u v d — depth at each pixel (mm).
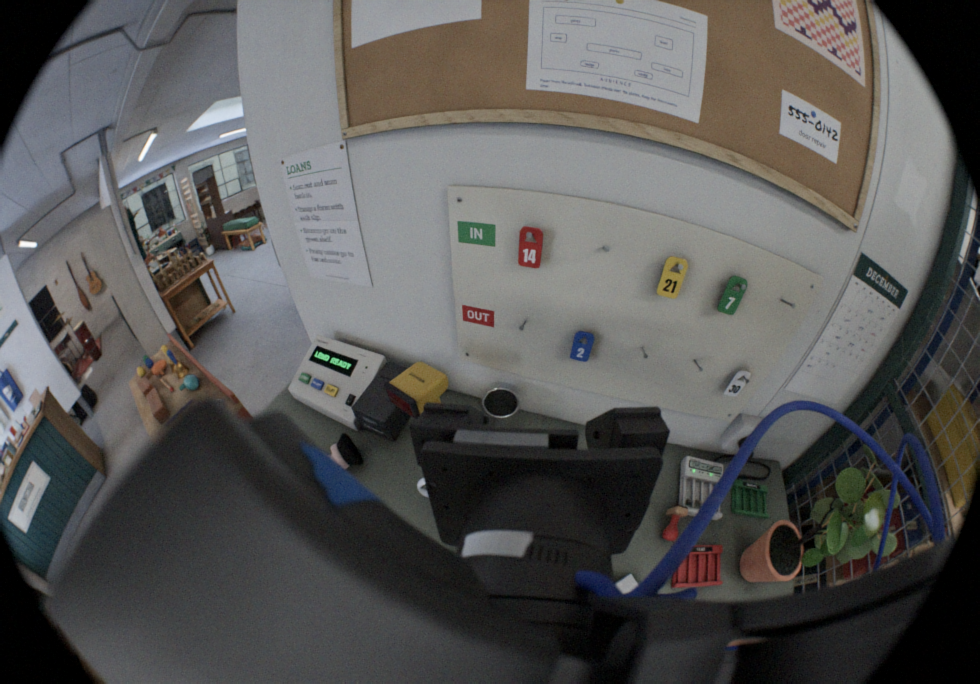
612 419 135
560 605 54
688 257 315
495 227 397
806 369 309
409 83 294
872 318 183
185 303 2267
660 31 157
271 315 2567
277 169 463
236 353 2116
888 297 144
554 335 478
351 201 459
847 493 131
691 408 458
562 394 576
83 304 1951
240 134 4373
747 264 279
